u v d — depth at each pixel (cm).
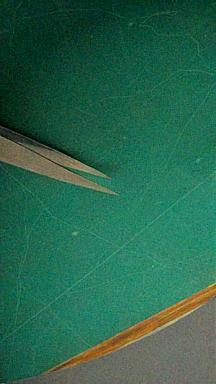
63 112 37.5
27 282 42.6
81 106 37.6
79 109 37.7
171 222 43.2
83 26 35.4
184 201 42.6
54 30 35.2
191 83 38.7
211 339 11.4
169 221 43.1
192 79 38.6
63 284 43.4
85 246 42.4
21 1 34.0
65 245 41.9
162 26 36.6
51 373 11.1
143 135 39.6
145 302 45.9
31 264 42.0
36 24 34.8
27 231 40.7
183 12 36.5
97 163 39.7
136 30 36.3
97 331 46.1
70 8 34.8
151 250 43.9
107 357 11.2
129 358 11.2
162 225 43.1
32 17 34.5
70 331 45.5
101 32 35.9
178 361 11.1
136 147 39.8
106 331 46.3
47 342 45.4
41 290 43.2
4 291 42.4
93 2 35.0
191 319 11.8
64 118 37.7
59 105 37.3
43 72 36.1
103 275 43.9
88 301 44.6
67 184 39.9
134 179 40.9
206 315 11.9
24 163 37.2
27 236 40.9
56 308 44.2
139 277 44.7
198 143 40.8
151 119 39.2
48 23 34.9
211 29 37.4
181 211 43.0
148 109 38.8
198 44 37.6
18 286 42.5
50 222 40.8
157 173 41.1
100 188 39.0
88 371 11.0
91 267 43.3
